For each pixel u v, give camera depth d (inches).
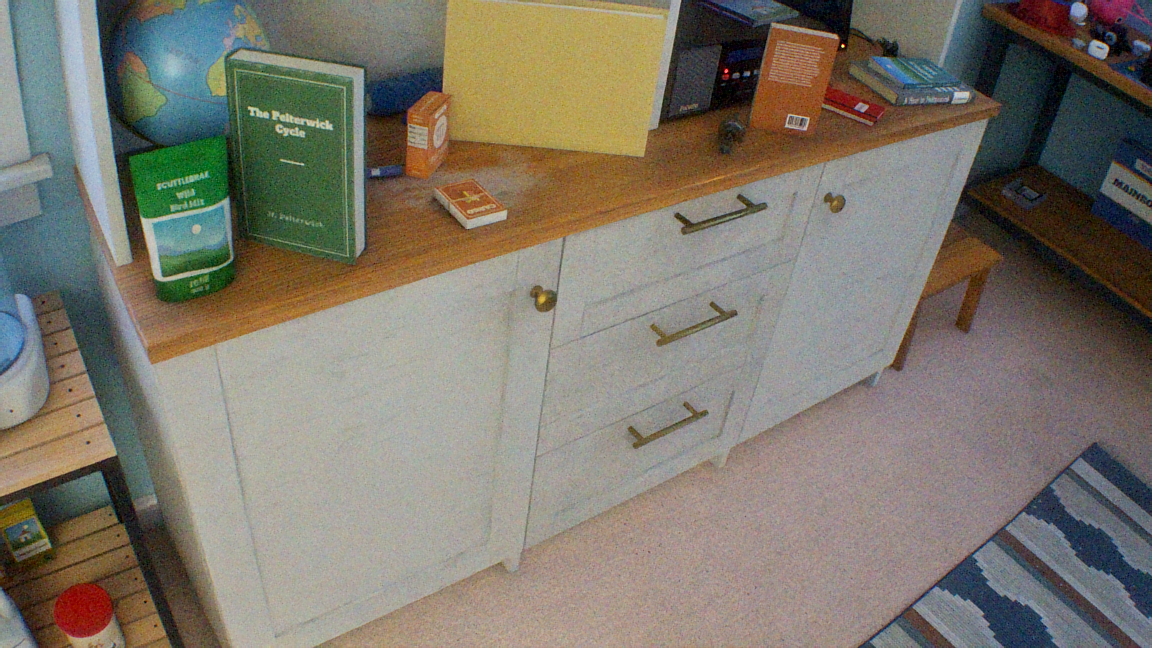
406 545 56.19
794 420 83.52
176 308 37.66
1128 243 102.98
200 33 37.87
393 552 55.80
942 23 69.76
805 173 58.13
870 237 69.33
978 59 99.57
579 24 47.62
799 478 77.82
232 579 47.72
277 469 45.55
